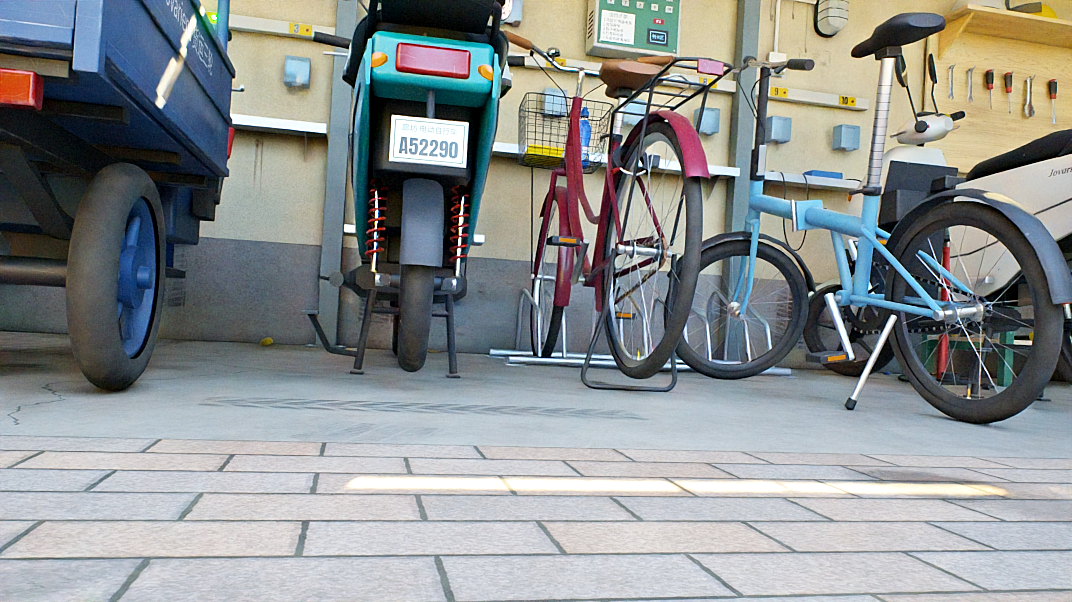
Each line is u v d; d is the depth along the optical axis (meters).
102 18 1.021
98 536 0.608
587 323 3.651
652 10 3.574
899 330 2.020
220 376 1.872
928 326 2.821
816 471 1.076
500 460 1.019
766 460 1.141
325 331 3.309
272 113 3.352
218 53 1.853
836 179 3.760
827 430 1.531
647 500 0.841
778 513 0.817
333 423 1.248
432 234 1.644
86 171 1.506
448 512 0.743
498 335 3.561
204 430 1.113
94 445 0.960
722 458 1.136
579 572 0.591
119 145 1.650
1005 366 3.393
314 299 3.386
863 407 2.055
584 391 2.039
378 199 1.905
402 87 1.650
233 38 3.318
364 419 1.311
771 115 3.859
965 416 1.822
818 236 3.915
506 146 3.412
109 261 1.325
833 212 2.241
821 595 0.571
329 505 0.742
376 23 1.749
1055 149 2.360
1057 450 1.438
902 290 2.011
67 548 0.576
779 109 3.868
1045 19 3.856
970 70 4.023
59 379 1.619
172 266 2.658
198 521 0.664
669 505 0.824
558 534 0.690
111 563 0.550
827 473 1.065
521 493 0.839
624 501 0.830
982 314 1.818
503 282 3.565
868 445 1.357
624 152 2.267
